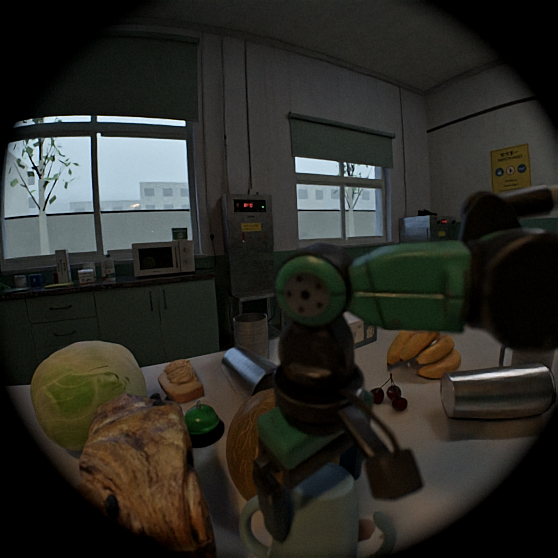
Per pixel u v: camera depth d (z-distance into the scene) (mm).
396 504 269
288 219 2971
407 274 118
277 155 2853
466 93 3254
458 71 3169
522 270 92
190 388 503
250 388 435
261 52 2669
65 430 293
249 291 2607
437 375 527
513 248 93
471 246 115
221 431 408
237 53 2559
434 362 547
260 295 2421
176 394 492
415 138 3799
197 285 2036
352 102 3242
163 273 2070
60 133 2041
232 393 534
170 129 2446
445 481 289
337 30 2542
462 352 645
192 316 2036
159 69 2240
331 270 128
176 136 2492
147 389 551
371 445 122
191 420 391
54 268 2019
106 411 258
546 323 90
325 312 132
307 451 146
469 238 146
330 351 141
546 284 89
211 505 282
